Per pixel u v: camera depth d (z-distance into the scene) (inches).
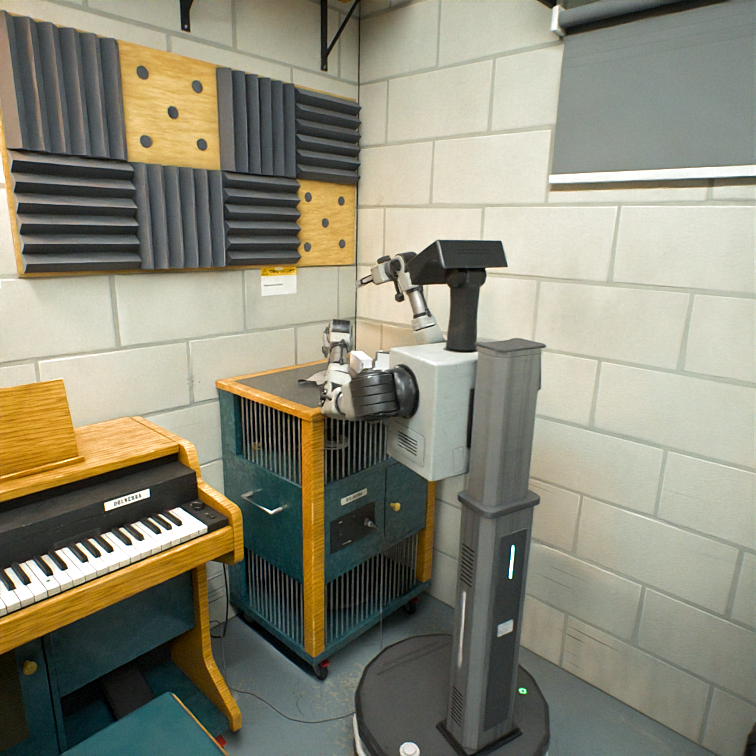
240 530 55.62
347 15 75.59
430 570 88.83
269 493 72.46
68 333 62.49
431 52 76.09
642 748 67.10
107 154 60.49
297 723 69.37
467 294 49.84
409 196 82.79
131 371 68.51
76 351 63.47
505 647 52.36
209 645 65.40
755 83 52.40
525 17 66.62
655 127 58.66
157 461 58.87
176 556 50.83
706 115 55.44
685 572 65.22
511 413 46.39
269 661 79.16
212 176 69.99
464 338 50.89
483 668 51.55
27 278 58.62
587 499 71.94
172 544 51.37
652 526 66.89
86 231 60.79
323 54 79.56
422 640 69.29
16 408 52.02
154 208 65.53
